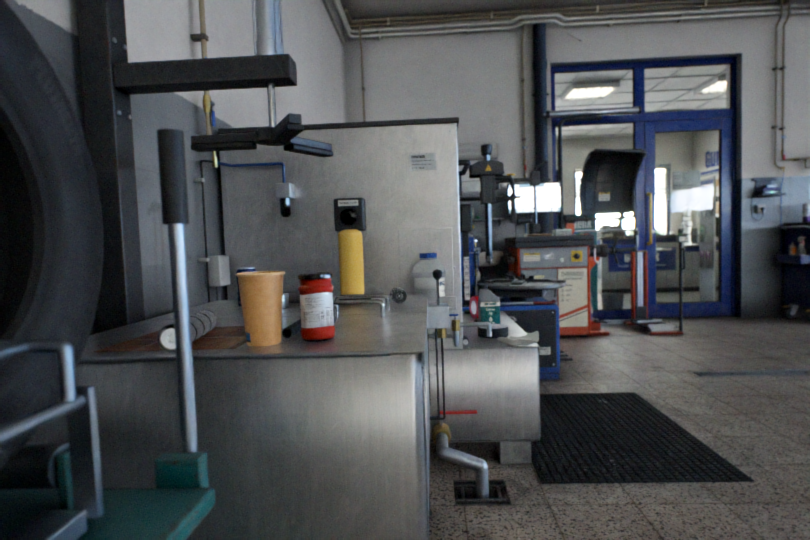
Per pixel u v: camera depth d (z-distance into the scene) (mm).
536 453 2242
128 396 894
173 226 666
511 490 1937
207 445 892
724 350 4090
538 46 5367
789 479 1946
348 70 5627
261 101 2756
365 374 870
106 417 899
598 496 1869
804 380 3206
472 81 5565
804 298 5171
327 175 2112
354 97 5641
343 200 2039
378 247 2119
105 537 544
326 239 2128
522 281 3496
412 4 5277
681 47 5432
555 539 1613
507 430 2138
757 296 5549
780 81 5402
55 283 640
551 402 2928
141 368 890
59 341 524
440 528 1697
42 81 613
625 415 2675
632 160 5117
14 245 731
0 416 540
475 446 2362
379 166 2098
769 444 2269
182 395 679
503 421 2137
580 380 3383
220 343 982
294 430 882
